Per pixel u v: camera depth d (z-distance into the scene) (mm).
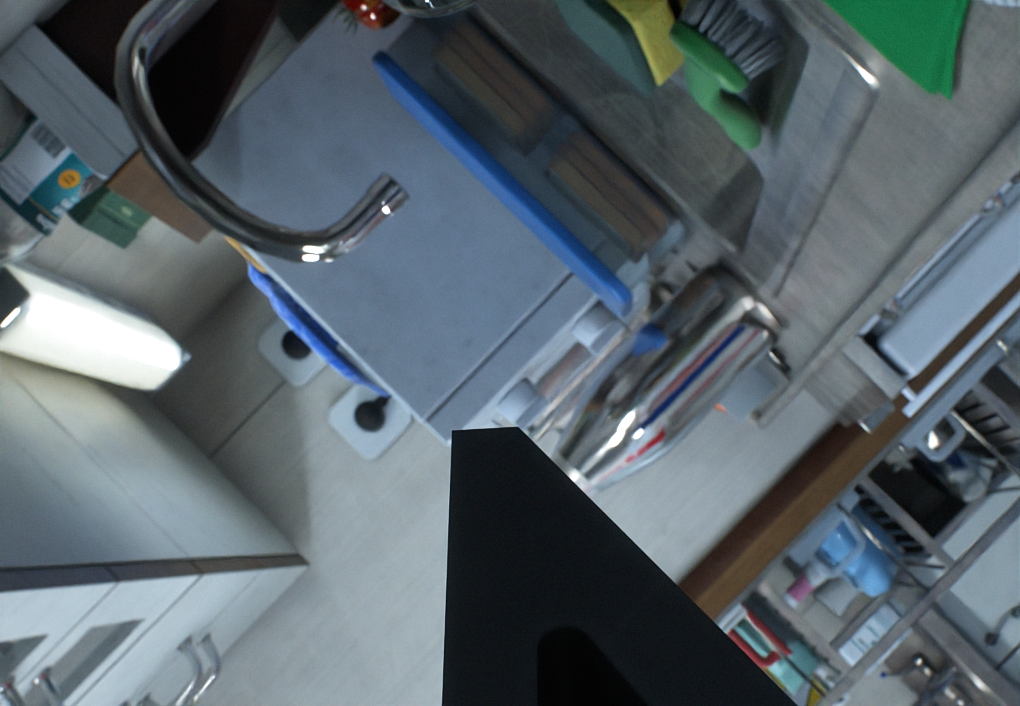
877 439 2512
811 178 1066
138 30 1378
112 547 1707
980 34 675
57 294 1906
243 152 1843
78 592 1541
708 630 109
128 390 2488
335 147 1837
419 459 2562
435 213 1825
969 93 738
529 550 115
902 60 749
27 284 1806
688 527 2530
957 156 820
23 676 1628
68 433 1960
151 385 2327
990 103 728
